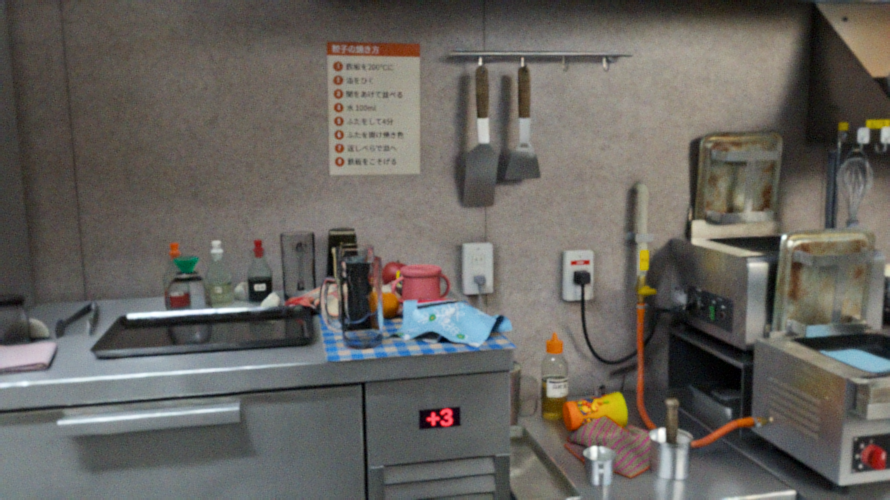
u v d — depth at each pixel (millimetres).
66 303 1703
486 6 1813
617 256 1967
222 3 1698
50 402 1167
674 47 1918
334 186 1802
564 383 1816
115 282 1737
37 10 1629
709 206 1971
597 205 1937
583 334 1980
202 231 1758
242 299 1700
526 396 1973
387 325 1461
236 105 1734
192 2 1686
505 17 1825
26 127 1656
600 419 1727
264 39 1726
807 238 1645
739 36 1948
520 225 1905
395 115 1805
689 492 1460
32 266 1698
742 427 1717
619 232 1959
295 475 1271
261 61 1731
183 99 1710
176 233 1748
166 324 1485
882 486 1471
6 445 1175
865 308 1715
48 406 1194
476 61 1826
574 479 1521
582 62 1877
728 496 1441
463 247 1865
